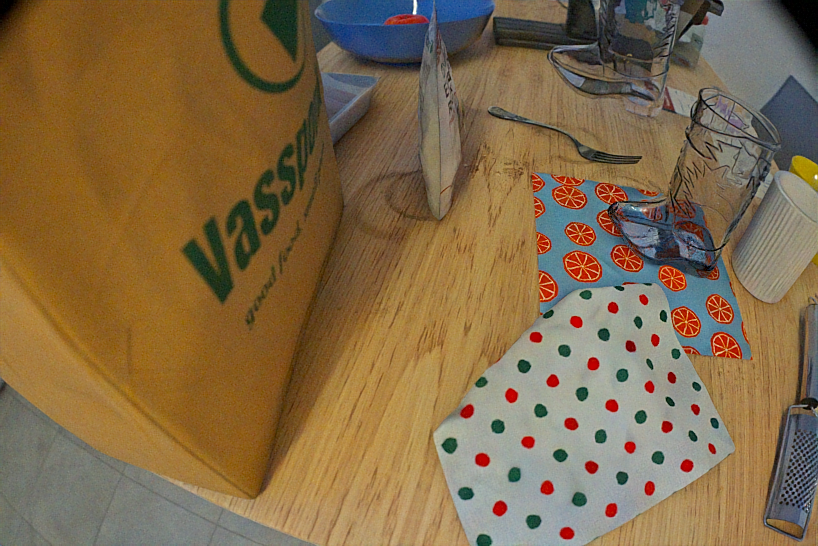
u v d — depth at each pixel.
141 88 0.095
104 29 0.075
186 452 0.174
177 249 0.131
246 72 0.129
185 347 0.149
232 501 0.248
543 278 0.332
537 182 0.399
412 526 0.237
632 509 0.225
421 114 0.319
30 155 0.072
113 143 0.095
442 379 0.290
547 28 0.613
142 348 0.131
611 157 0.412
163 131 0.108
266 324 0.207
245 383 0.199
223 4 0.104
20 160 0.070
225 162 0.139
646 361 0.276
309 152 0.211
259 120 0.146
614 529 0.222
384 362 0.300
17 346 0.120
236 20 0.112
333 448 0.267
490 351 0.300
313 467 0.261
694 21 0.283
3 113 0.060
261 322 0.201
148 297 0.127
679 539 0.210
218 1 0.102
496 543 0.226
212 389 0.176
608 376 0.272
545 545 0.221
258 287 0.189
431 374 0.293
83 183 0.091
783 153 0.649
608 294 0.294
